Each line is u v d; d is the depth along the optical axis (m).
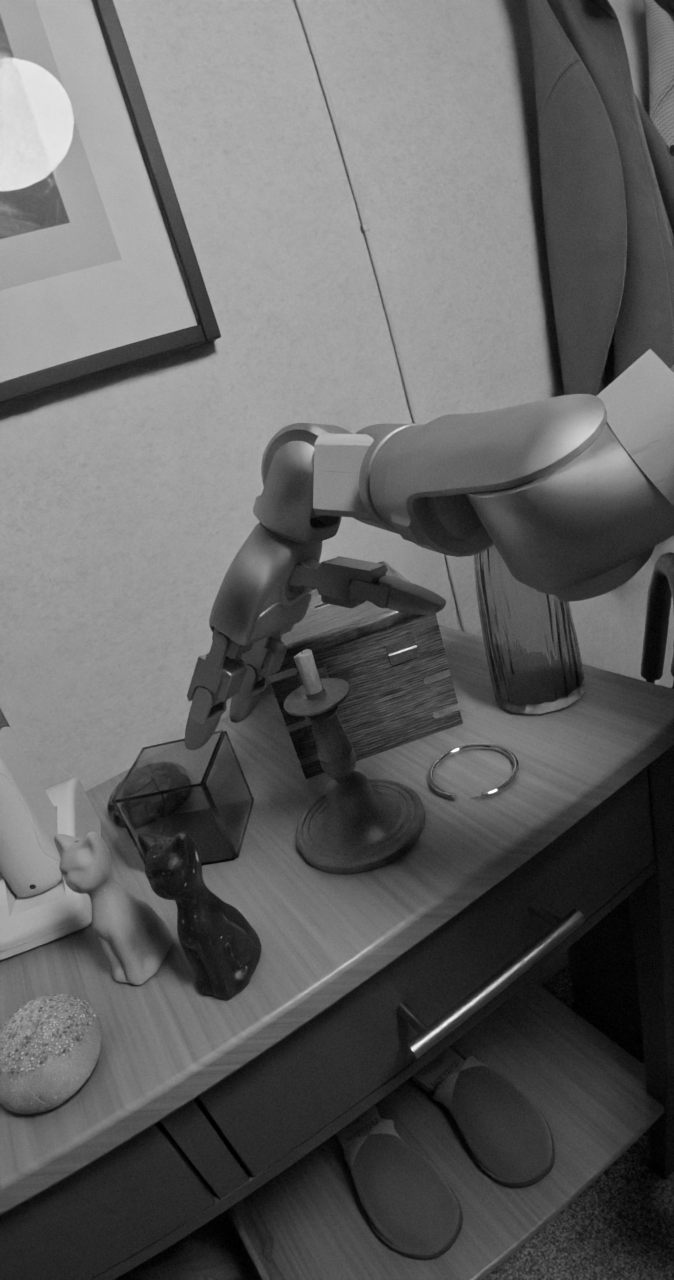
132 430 0.665
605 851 0.528
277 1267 0.685
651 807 0.552
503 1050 0.877
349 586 0.408
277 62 0.649
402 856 0.466
